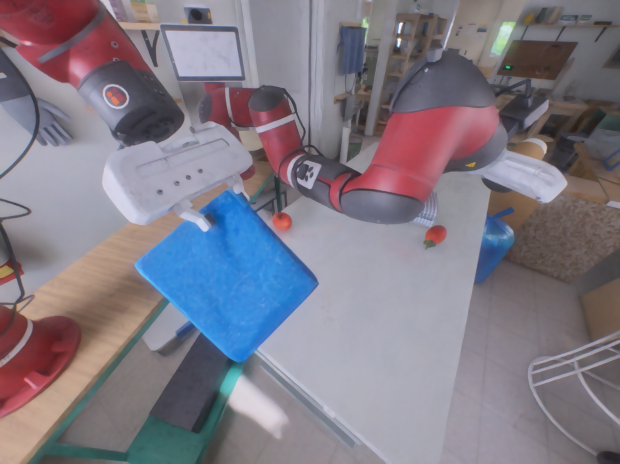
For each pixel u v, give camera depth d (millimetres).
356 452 1129
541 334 1595
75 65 240
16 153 965
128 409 1236
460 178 1084
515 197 1751
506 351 1505
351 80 3039
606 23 3365
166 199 262
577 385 1366
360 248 721
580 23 3522
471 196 966
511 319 1675
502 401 1299
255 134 1753
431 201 809
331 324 533
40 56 223
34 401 435
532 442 1171
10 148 947
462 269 665
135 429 1176
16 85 869
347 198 305
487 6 6711
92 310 576
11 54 864
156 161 271
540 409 1275
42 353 463
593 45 3651
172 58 790
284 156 549
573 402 1302
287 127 543
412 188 250
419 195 255
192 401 1069
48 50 224
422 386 443
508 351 1505
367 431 392
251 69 1720
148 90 246
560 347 1531
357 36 2591
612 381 1386
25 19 193
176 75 823
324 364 469
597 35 3582
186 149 301
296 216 837
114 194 243
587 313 1695
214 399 1152
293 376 451
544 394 1328
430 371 463
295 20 2273
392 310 563
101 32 242
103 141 1183
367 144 4202
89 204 1237
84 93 232
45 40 217
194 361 1196
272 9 2331
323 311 557
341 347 495
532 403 1295
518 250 2012
